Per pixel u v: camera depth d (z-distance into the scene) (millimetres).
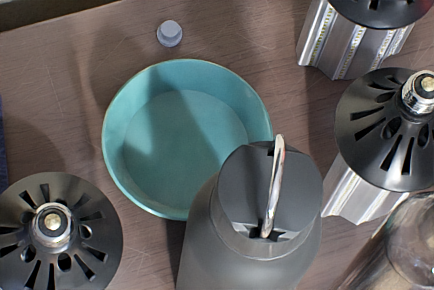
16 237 606
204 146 781
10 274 616
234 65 810
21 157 774
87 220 639
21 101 788
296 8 829
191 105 790
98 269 624
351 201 742
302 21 826
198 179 773
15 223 611
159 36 806
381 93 656
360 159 660
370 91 666
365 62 785
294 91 807
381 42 755
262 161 512
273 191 480
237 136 785
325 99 806
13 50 800
